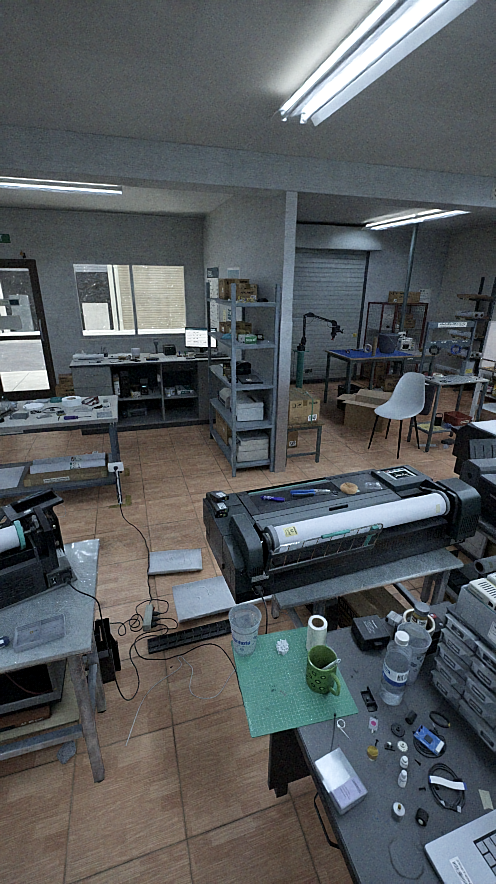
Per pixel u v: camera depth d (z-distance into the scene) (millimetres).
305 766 1496
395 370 6713
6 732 1409
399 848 814
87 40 1629
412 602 2093
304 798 1509
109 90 2057
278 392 3761
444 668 1075
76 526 3155
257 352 4248
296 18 1478
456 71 1832
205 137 2714
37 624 1344
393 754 976
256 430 4149
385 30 1399
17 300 5868
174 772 1584
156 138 2744
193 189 3146
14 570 1389
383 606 2120
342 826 846
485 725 988
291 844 1385
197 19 1489
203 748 1666
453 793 903
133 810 1469
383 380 6357
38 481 3312
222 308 5516
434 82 1937
